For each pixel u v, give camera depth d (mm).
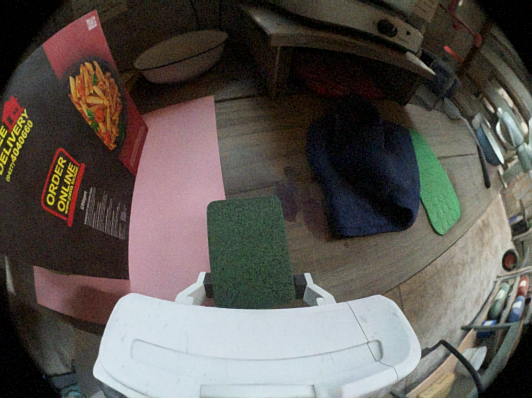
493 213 1213
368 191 212
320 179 203
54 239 62
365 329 85
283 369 67
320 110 265
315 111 263
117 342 57
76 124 85
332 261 182
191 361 65
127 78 269
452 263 957
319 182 205
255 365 69
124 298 91
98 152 123
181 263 170
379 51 174
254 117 248
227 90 272
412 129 275
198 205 194
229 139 231
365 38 189
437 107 354
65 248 73
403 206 191
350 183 210
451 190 230
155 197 193
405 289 893
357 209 199
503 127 238
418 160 244
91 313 125
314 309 106
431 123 305
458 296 838
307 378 60
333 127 228
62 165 75
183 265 169
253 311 104
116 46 255
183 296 116
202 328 86
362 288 172
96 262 108
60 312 106
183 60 201
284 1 160
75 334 153
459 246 1015
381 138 191
